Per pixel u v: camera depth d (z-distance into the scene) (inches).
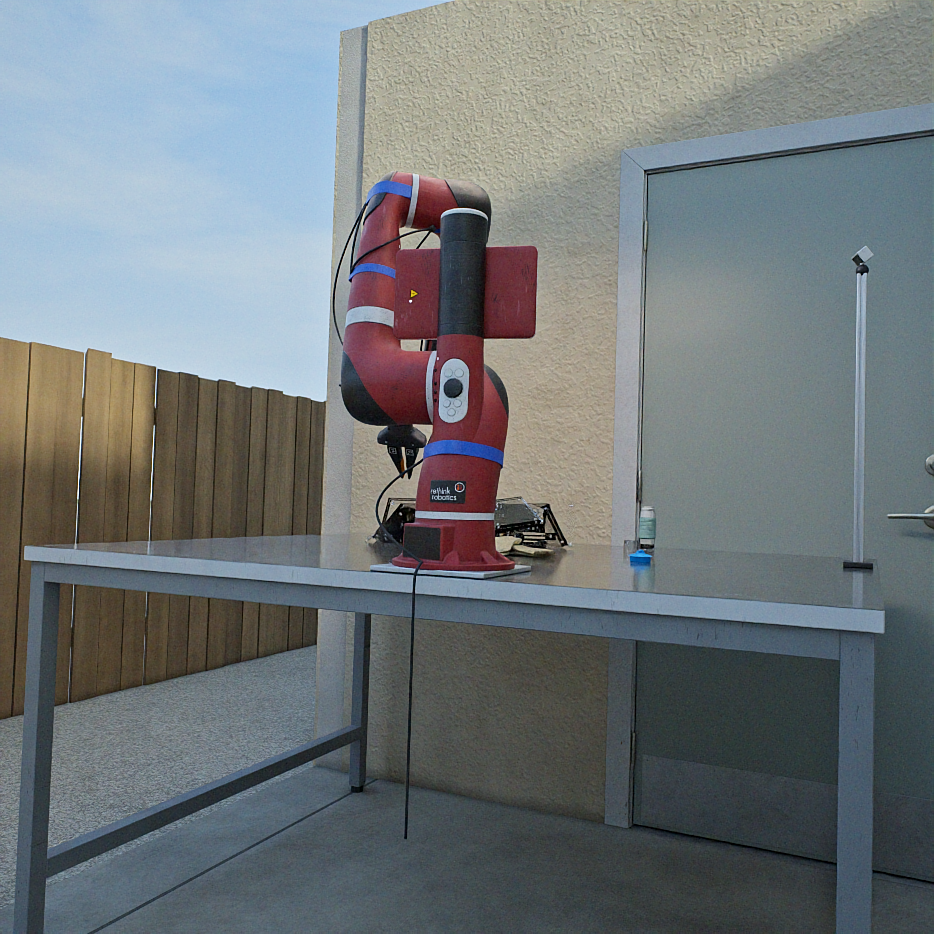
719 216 101.45
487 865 90.51
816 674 94.57
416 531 55.79
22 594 148.64
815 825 93.86
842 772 42.93
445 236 57.19
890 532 92.07
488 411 57.09
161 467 177.29
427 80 118.92
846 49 95.62
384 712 117.18
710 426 100.77
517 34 113.27
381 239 63.10
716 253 101.40
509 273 58.03
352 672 119.69
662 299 103.93
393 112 121.09
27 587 149.50
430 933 75.98
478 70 115.54
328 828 99.23
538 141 111.25
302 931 75.64
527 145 111.90
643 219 105.11
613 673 103.63
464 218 56.64
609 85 107.42
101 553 65.18
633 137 105.76
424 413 59.75
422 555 55.21
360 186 123.63
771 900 84.45
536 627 50.26
